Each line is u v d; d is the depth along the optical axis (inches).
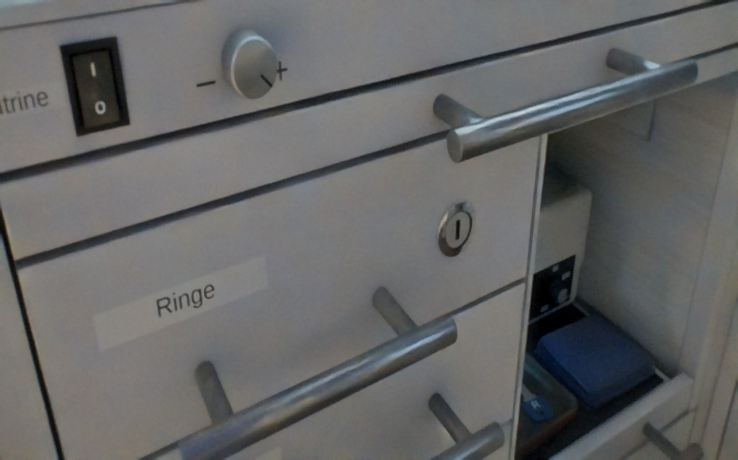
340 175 11.26
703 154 20.38
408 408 14.32
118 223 9.38
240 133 9.97
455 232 13.22
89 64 8.44
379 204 11.95
